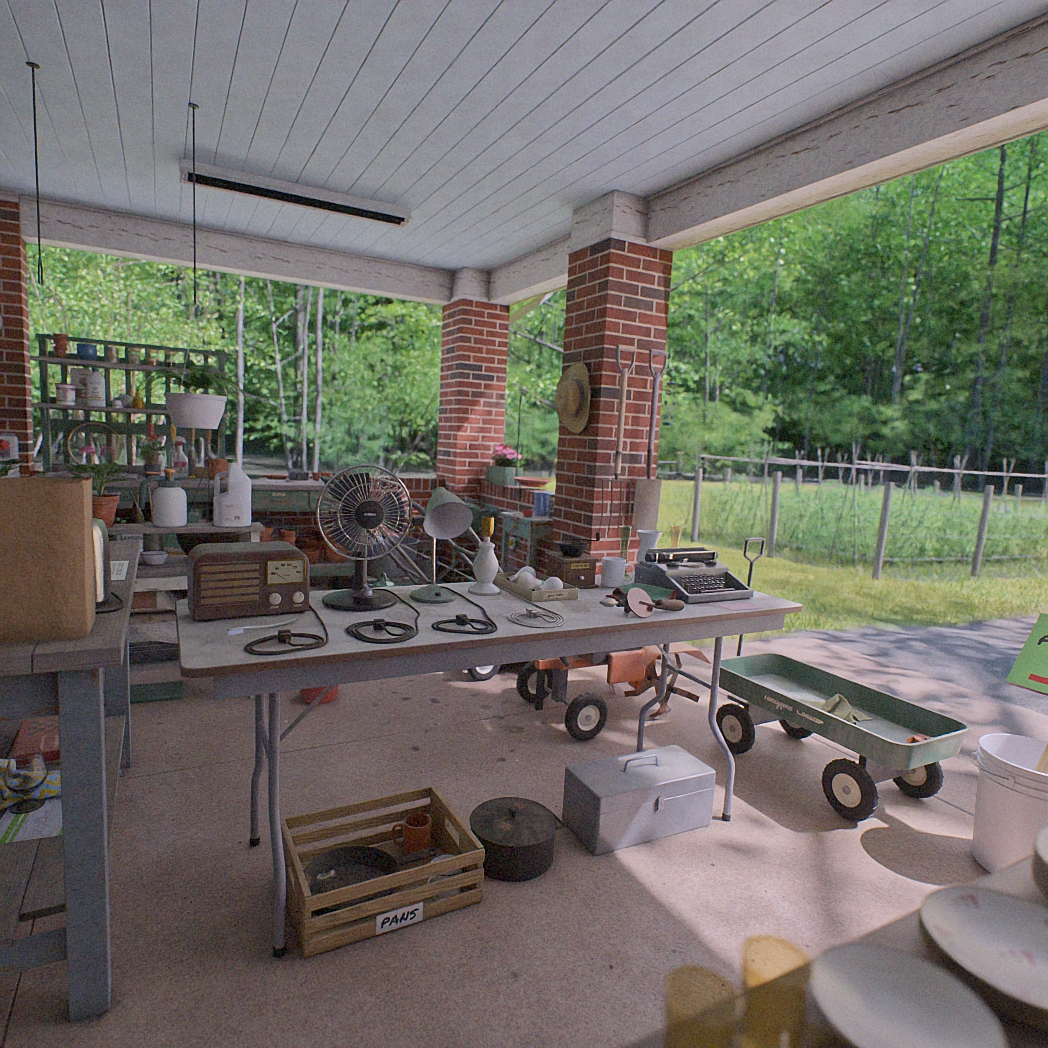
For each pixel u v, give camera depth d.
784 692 2.801
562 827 2.012
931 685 3.770
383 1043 1.357
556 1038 1.389
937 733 2.396
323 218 4.216
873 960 0.625
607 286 3.537
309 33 2.255
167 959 1.541
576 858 1.996
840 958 0.624
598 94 2.549
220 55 2.418
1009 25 2.025
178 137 3.131
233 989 1.468
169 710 2.872
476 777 2.441
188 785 2.285
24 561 1.252
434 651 1.579
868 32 2.094
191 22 2.228
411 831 1.936
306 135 3.038
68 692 1.284
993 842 2.019
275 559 1.718
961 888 0.719
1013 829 1.968
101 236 4.280
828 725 2.351
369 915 1.700
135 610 4.214
